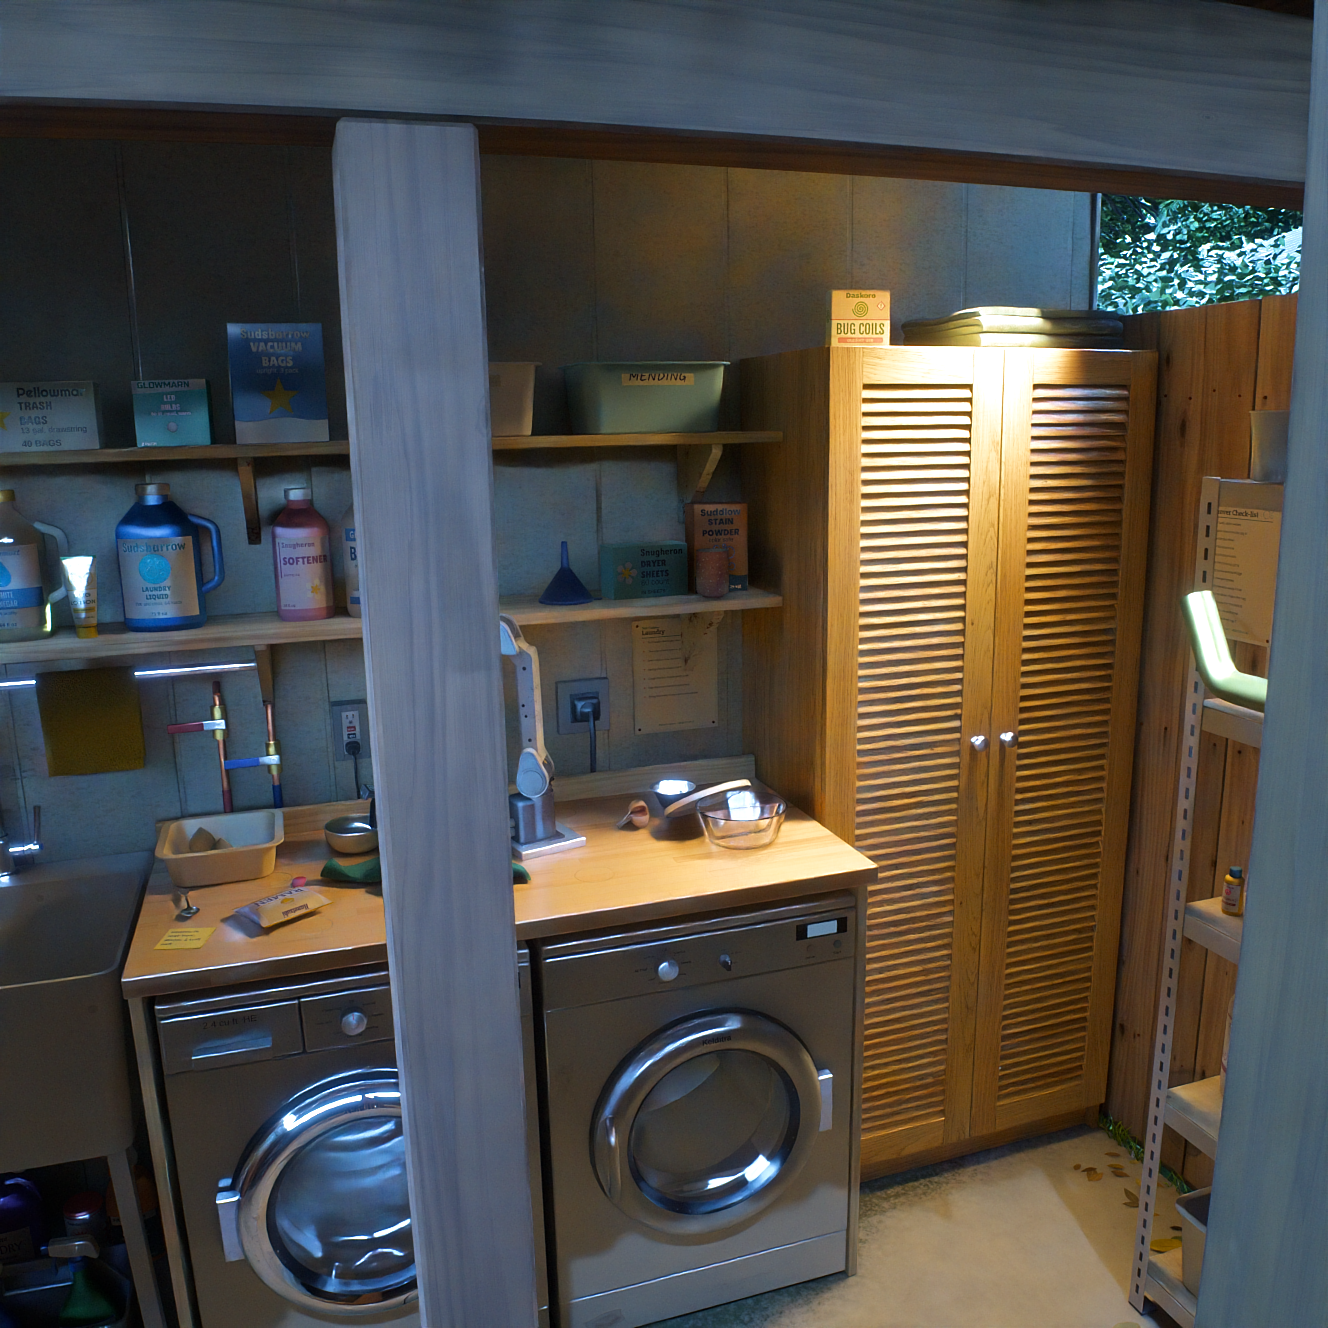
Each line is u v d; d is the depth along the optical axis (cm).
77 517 215.7
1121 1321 213.7
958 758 238.8
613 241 238.7
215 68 66.9
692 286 246.0
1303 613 31.2
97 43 64.6
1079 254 275.5
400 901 80.6
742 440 227.9
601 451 246.6
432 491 76.0
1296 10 99.0
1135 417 236.7
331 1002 181.9
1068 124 86.0
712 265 246.6
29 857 224.4
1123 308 1135.8
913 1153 261.2
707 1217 209.0
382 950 179.2
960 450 225.0
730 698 267.8
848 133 80.5
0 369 206.6
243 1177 179.8
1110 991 265.4
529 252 233.6
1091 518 238.2
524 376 215.3
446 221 72.9
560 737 256.0
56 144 202.5
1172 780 245.8
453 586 77.6
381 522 75.3
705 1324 216.7
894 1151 253.5
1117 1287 222.6
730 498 258.2
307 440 212.5
